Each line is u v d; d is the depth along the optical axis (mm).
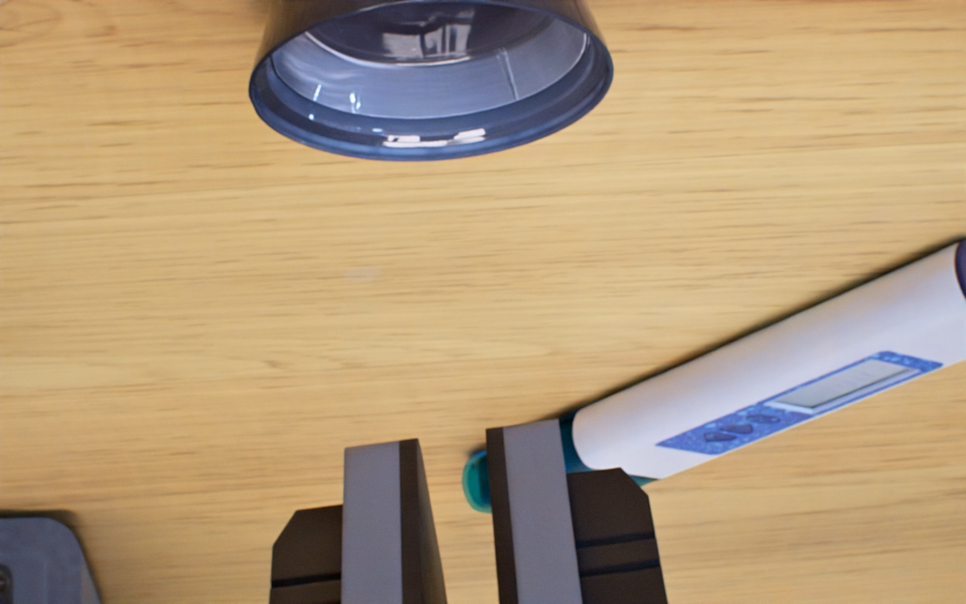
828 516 606
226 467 525
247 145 359
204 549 594
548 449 197
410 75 327
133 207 379
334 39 318
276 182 373
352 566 186
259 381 468
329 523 198
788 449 542
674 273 425
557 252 411
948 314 417
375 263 410
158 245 395
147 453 511
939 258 418
